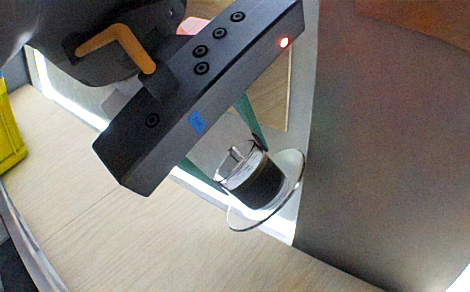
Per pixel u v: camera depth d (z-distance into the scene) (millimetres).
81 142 690
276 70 400
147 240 460
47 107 871
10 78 1021
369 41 246
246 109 291
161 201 532
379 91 264
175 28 174
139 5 137
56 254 421
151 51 167
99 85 173
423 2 186
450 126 228
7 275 269
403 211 306
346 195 351
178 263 427
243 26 137
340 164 335
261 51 141
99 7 127
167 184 568
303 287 389
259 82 428
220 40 137
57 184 564
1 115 536
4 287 252
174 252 443
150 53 166
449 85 212
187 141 141
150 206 522
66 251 429
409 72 234
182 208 518
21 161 631
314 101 318
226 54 133
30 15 95
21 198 523
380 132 284
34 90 1017
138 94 136
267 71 409
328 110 312
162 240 461
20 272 279
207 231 477
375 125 284
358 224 359
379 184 313
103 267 412
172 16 167
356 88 279
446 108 224
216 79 130
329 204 375
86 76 162
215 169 607
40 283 204
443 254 288
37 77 1096
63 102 2187
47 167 611
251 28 136
